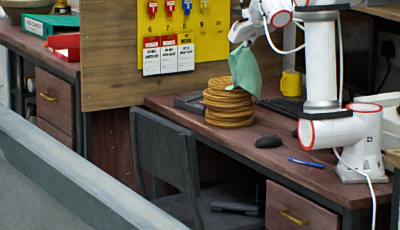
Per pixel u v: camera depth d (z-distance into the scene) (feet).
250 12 13.150
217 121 13.896
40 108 16.366
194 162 12.487
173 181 12.947
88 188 2.807
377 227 11.892
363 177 11.839
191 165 12.491
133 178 16.023
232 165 16.729
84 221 2.847
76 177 2.884
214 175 16.632
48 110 16.094
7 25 17.903
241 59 13.471
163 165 13.055
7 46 17.382
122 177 15.938
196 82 15.681
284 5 12.704
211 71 15.743
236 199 13.925
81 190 2.836
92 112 15.449
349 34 14.108
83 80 14.893
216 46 15.646
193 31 15.418
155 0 14.956
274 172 12.698
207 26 15.495
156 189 15.507
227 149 13.564
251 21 13.285
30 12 17.722
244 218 13.302
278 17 12.695
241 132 13.664
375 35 13.721
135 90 15.283
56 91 15.719
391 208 11.342
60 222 3.073
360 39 13.925
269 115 14.385
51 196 3.106
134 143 13.488
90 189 2.799
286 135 13.544
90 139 15.242
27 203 3.289
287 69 16.287
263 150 12.975
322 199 11.929
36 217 3.238
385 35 13.972
